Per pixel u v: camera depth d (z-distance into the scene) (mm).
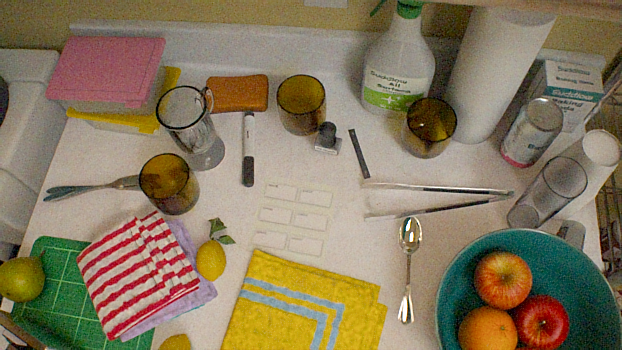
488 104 672
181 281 662
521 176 751
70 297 698
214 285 701
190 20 794
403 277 692
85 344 667
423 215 731
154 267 655
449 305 635
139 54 720
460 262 610
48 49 912
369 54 697
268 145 797
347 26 763
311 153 786
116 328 625
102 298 642
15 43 904
